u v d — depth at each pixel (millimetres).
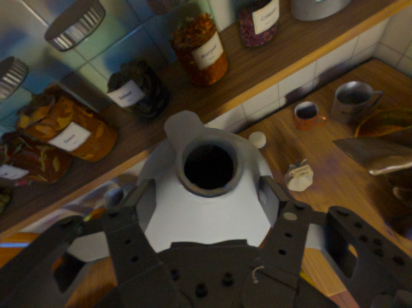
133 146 386
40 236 73
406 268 58
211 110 347
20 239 826
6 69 261
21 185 482
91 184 393
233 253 65
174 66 458
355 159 460
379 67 668
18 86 266
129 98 329
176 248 68
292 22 368
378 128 566
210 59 322
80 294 725
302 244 61
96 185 402
